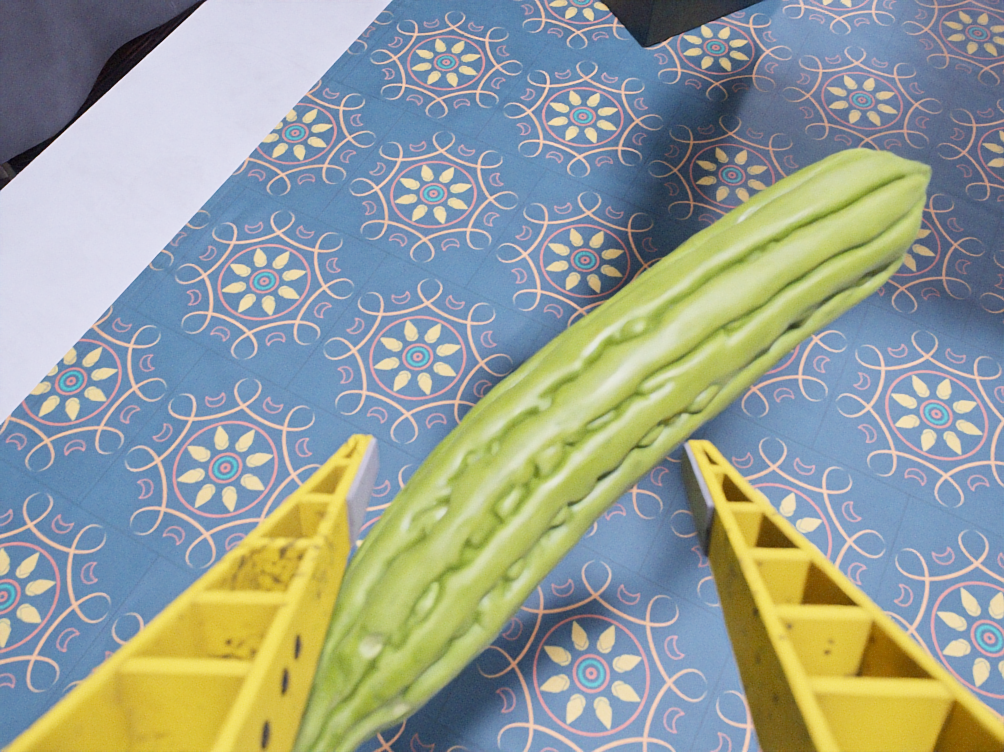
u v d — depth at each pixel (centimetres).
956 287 56.2
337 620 15.3
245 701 9.9
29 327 54.4
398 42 67.3
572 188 60.1
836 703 10.2
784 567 13.0
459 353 53.5
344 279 56.2
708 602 46.0
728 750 42.5
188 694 10.6
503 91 64.8
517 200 59.6
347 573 16.2
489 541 15.3
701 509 15.2
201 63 66.2
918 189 18.8
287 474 49.5
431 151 61.8
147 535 47.7
